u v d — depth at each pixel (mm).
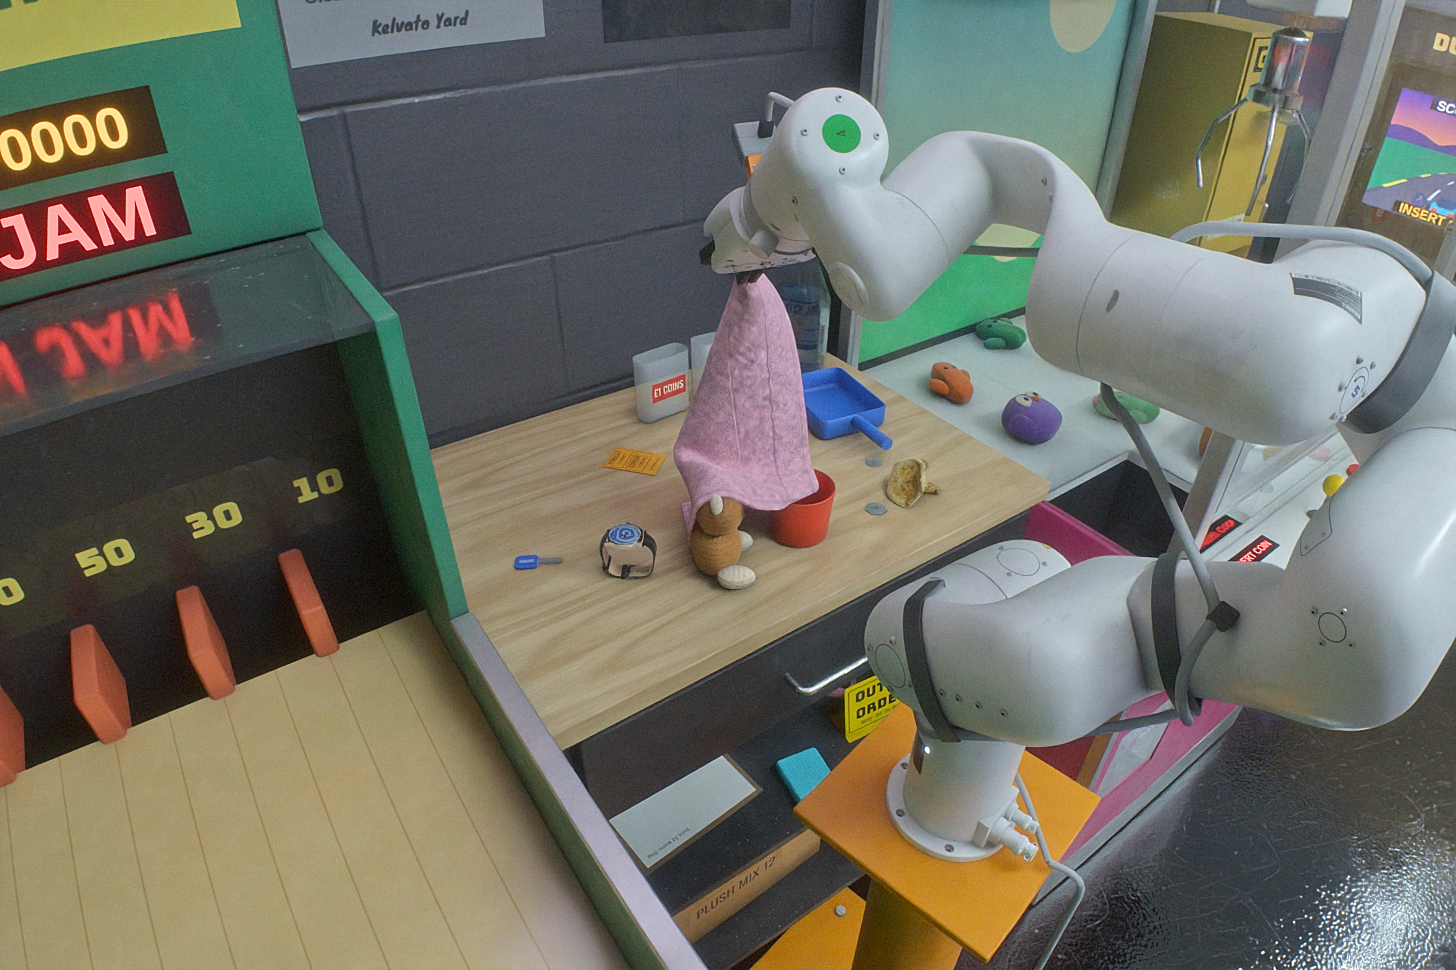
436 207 1034
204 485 781
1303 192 791
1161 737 1491
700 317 1363
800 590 957
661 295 1298
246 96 659
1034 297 458
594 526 1046
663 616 920
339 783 729
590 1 1015
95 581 758
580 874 664
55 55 562
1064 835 788
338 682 812
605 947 641
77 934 599
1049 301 450
